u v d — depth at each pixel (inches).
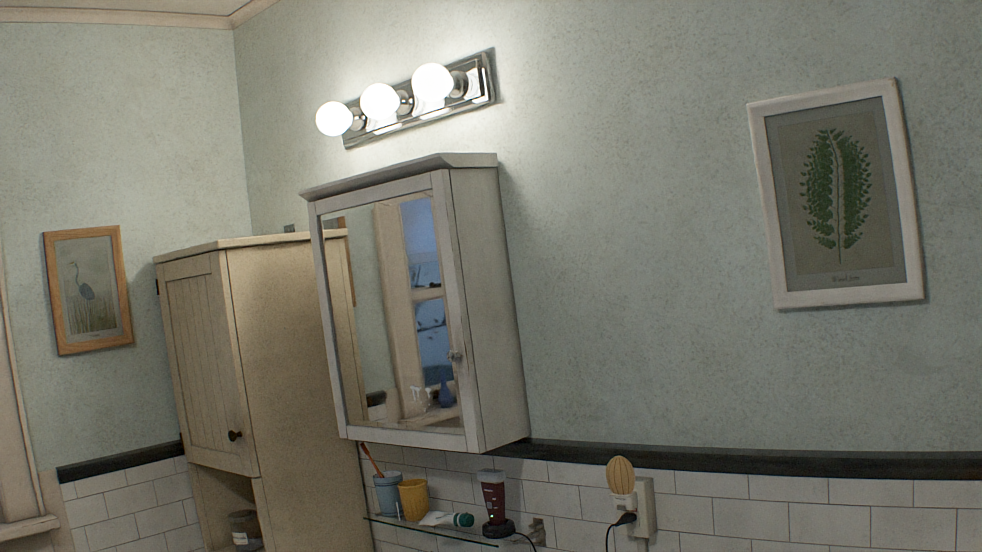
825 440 49.79
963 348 42.88
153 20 84.43
